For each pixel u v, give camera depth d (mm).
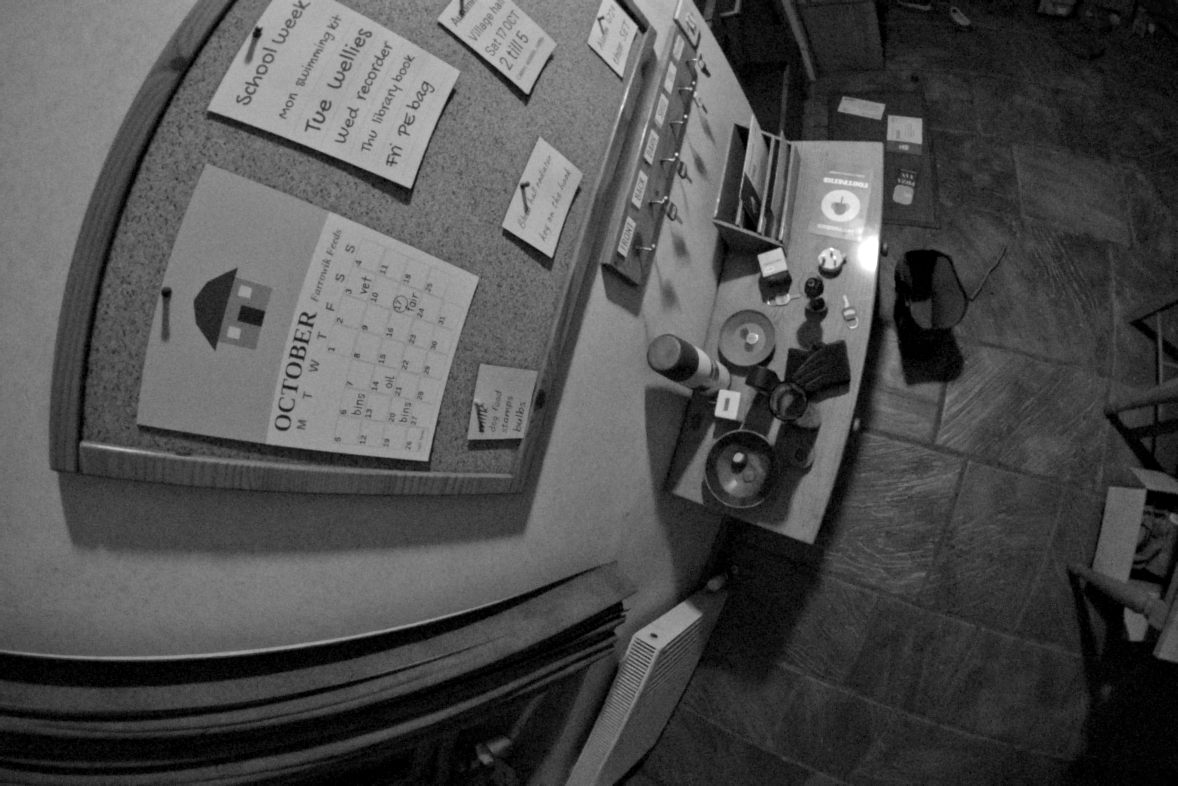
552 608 579
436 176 355
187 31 137
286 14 192
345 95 262
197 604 254
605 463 719
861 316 700
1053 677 595
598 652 694
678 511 1047
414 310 377
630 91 517
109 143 137
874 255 689
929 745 825
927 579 1041
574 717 928
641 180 591
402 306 366
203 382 241
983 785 599
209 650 261
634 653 982
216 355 246
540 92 413
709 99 732
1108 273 661
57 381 140
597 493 722
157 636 218
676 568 1166
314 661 312
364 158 295
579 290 539
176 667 205
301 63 222
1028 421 888
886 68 1261
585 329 597
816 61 1427
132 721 137
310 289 295
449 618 458
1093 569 565
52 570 140
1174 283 420
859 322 702
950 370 1106
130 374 193
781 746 1187
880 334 1290
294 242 274
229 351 253
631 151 581
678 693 1336
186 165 188
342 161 284
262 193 241
